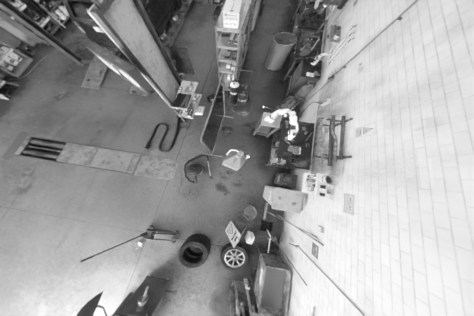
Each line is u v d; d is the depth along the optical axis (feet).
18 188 11.153
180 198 10.977
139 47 5.966
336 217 6.007
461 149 3.208
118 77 14.142
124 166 11.660
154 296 8.246
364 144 5.623
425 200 3.553
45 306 9.125
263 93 13.663
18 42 14.451
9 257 9.867
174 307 9.128
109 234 10.277
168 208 10.775
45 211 10.694
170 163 11.719
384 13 6.367
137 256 9.903
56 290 9.358
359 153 5.736
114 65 5.062
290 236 9.025
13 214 10.631
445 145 3.466
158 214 10.657
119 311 7.148
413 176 3.902
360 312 4.221
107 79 14.071
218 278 9.562
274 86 13.891
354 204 5.370
